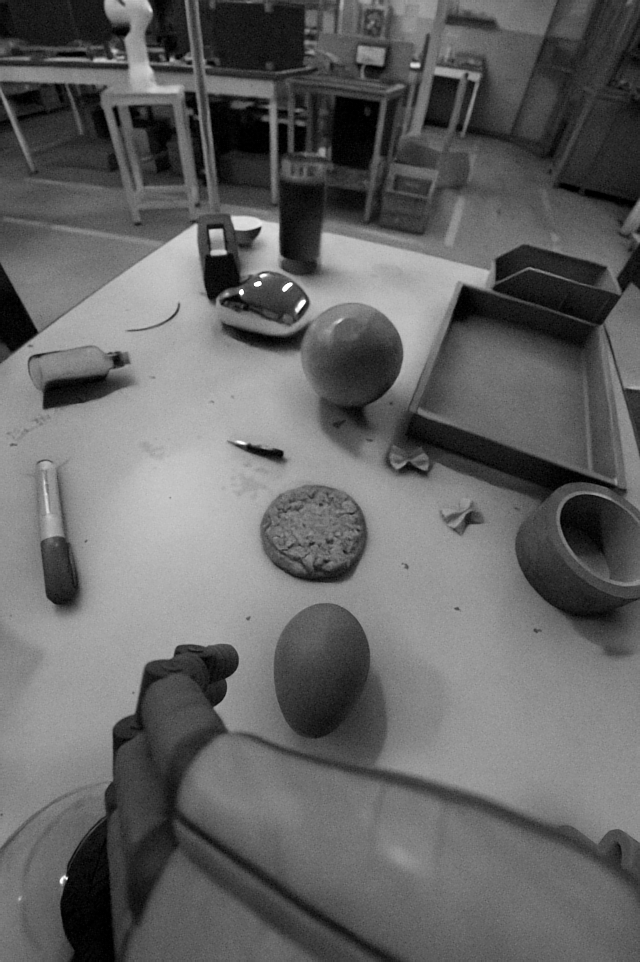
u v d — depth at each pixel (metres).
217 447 0.354
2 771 0.199
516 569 0.300
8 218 2.456
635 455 0.387
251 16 1.923
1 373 0.397
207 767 0.054
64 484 0.318
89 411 0.371
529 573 0.291
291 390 0.406
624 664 0.259
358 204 2.894
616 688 0.249
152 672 0.088
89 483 0.321
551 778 0.216
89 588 0.268
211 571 0.284
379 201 2.979
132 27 1.721
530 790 0.212
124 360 0.386
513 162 4.413
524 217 3.079
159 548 0.291
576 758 0.223
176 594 0.271
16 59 2.390
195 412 0.378
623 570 0.286
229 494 0.325
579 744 0.228
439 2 2.910
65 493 0.313
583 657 0.261
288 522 0.302
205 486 0.328
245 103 3.132
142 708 0.082
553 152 4.869
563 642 0.267
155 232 2.363
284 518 0.302
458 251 2.475
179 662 0.099
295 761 0.055
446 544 0.310
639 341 1.987
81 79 2.384
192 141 2.867
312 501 0.314
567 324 0.481
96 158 3.075
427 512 0.327
